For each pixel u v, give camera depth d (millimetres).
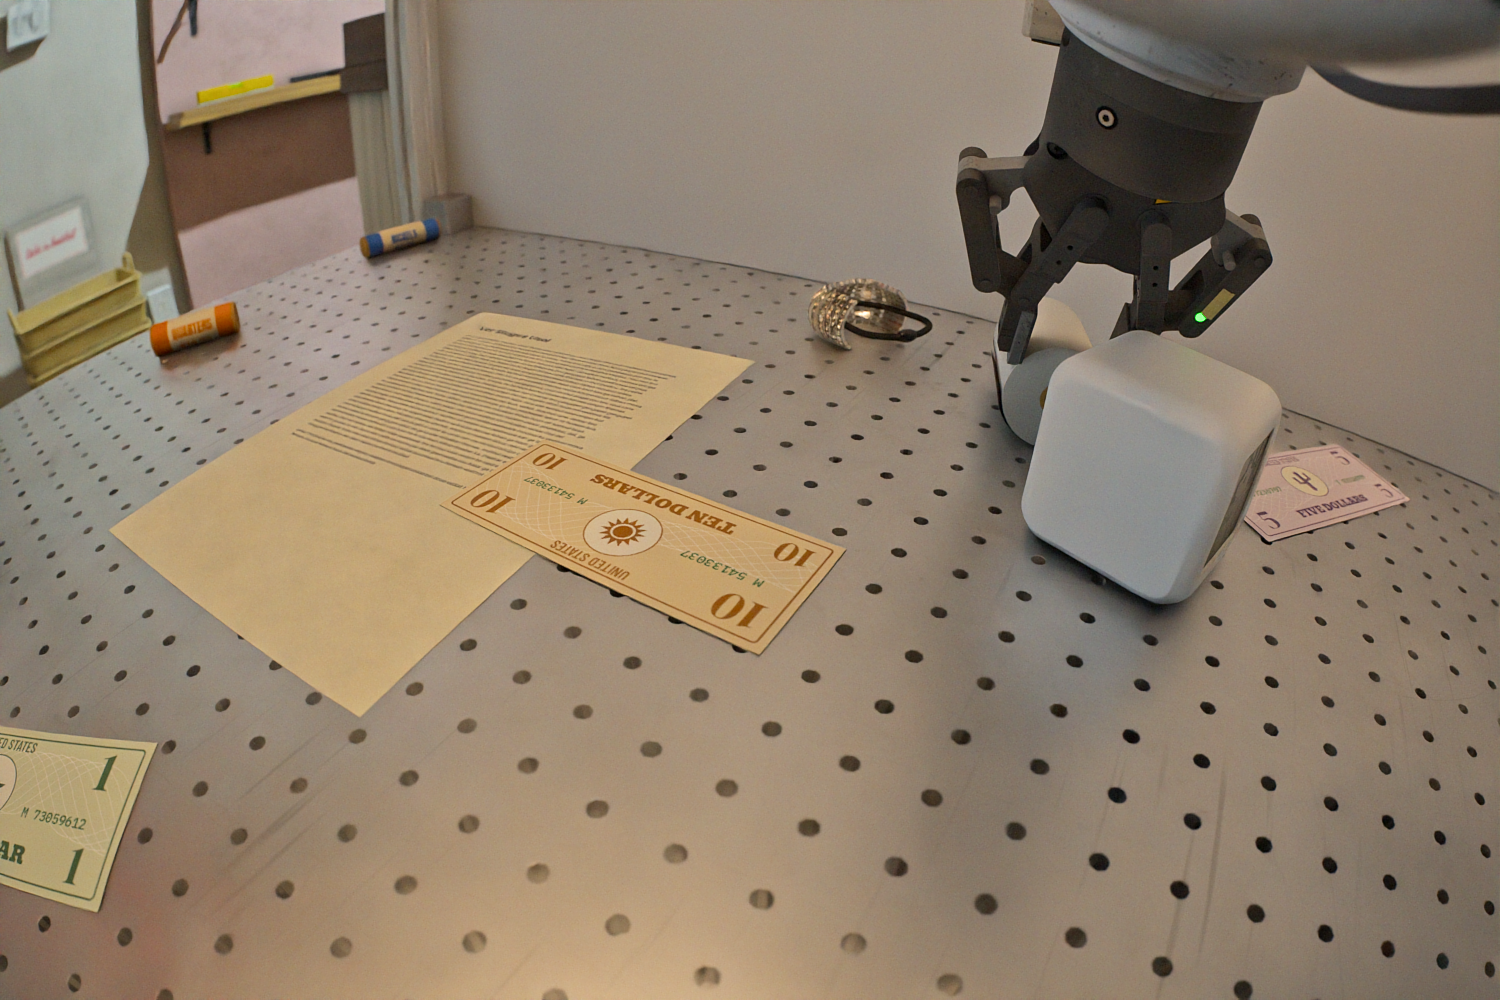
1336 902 153
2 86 937
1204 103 186
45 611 229
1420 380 361
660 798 196
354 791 188
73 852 147
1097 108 210
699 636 249
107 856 150
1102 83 202
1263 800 187
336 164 1900
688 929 163
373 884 164
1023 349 334
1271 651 242
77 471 323
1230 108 186
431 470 330
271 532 286
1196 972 145
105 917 134
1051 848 181
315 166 1842
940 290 523
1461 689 214
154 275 1559
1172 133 199
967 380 430
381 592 259
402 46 609
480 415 375
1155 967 154
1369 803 179
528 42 587
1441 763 186
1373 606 261
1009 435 373
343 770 193
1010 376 347
